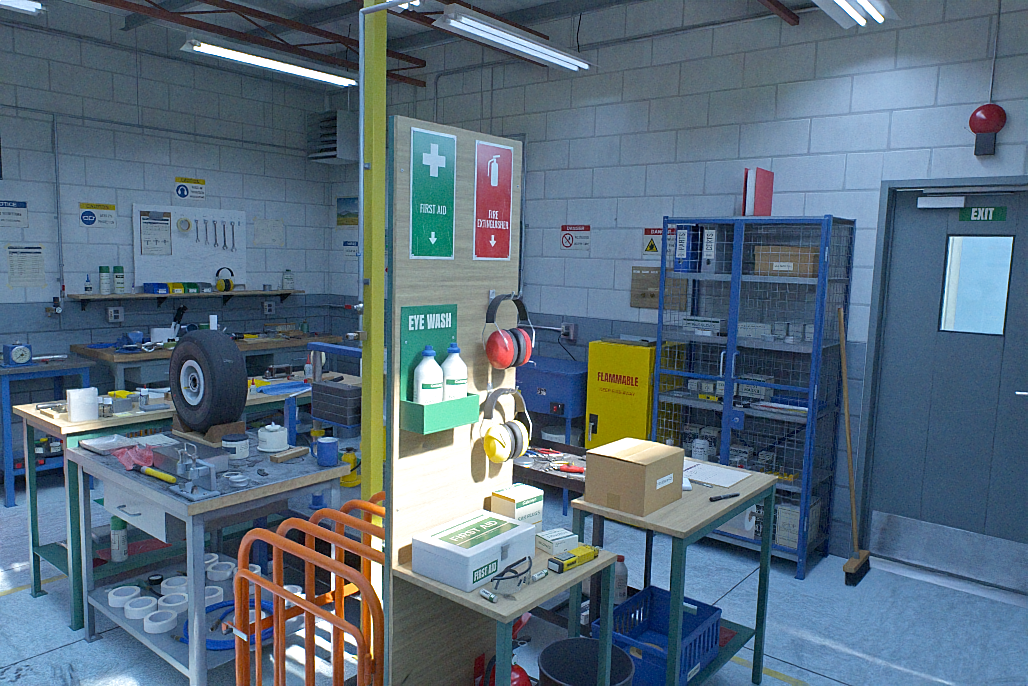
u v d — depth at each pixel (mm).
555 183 5170
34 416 3165
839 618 3428
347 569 2046
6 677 2778
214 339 3044
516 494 1997
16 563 3756
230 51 4581
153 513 2610
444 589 1692
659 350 4222
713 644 2617
